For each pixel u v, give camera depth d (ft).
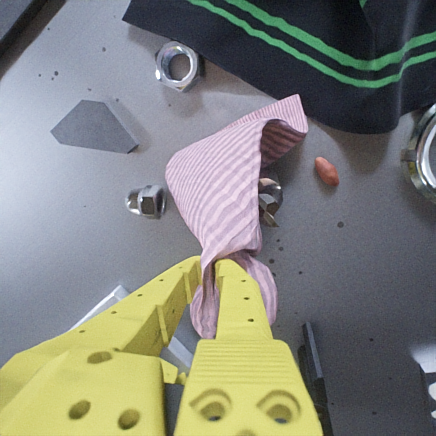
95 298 0.905
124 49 0.703
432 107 0.616
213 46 0.646
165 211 0.799
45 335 0.970
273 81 0.674
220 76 0.691
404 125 0.667
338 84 0.657
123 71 0.717
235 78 0.688
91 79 0.732
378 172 0.700
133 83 0.721
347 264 0.770
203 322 0.427
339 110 0.662
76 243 0.862
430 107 0.618
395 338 0.808
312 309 0.818
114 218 0.824
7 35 0.702
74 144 0.762
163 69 0.659
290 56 0.656
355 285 0.782
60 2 0.694
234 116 0.710
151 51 0.696
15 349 1.004
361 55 0.623
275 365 0.169
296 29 0.641
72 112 0.740
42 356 0.214
